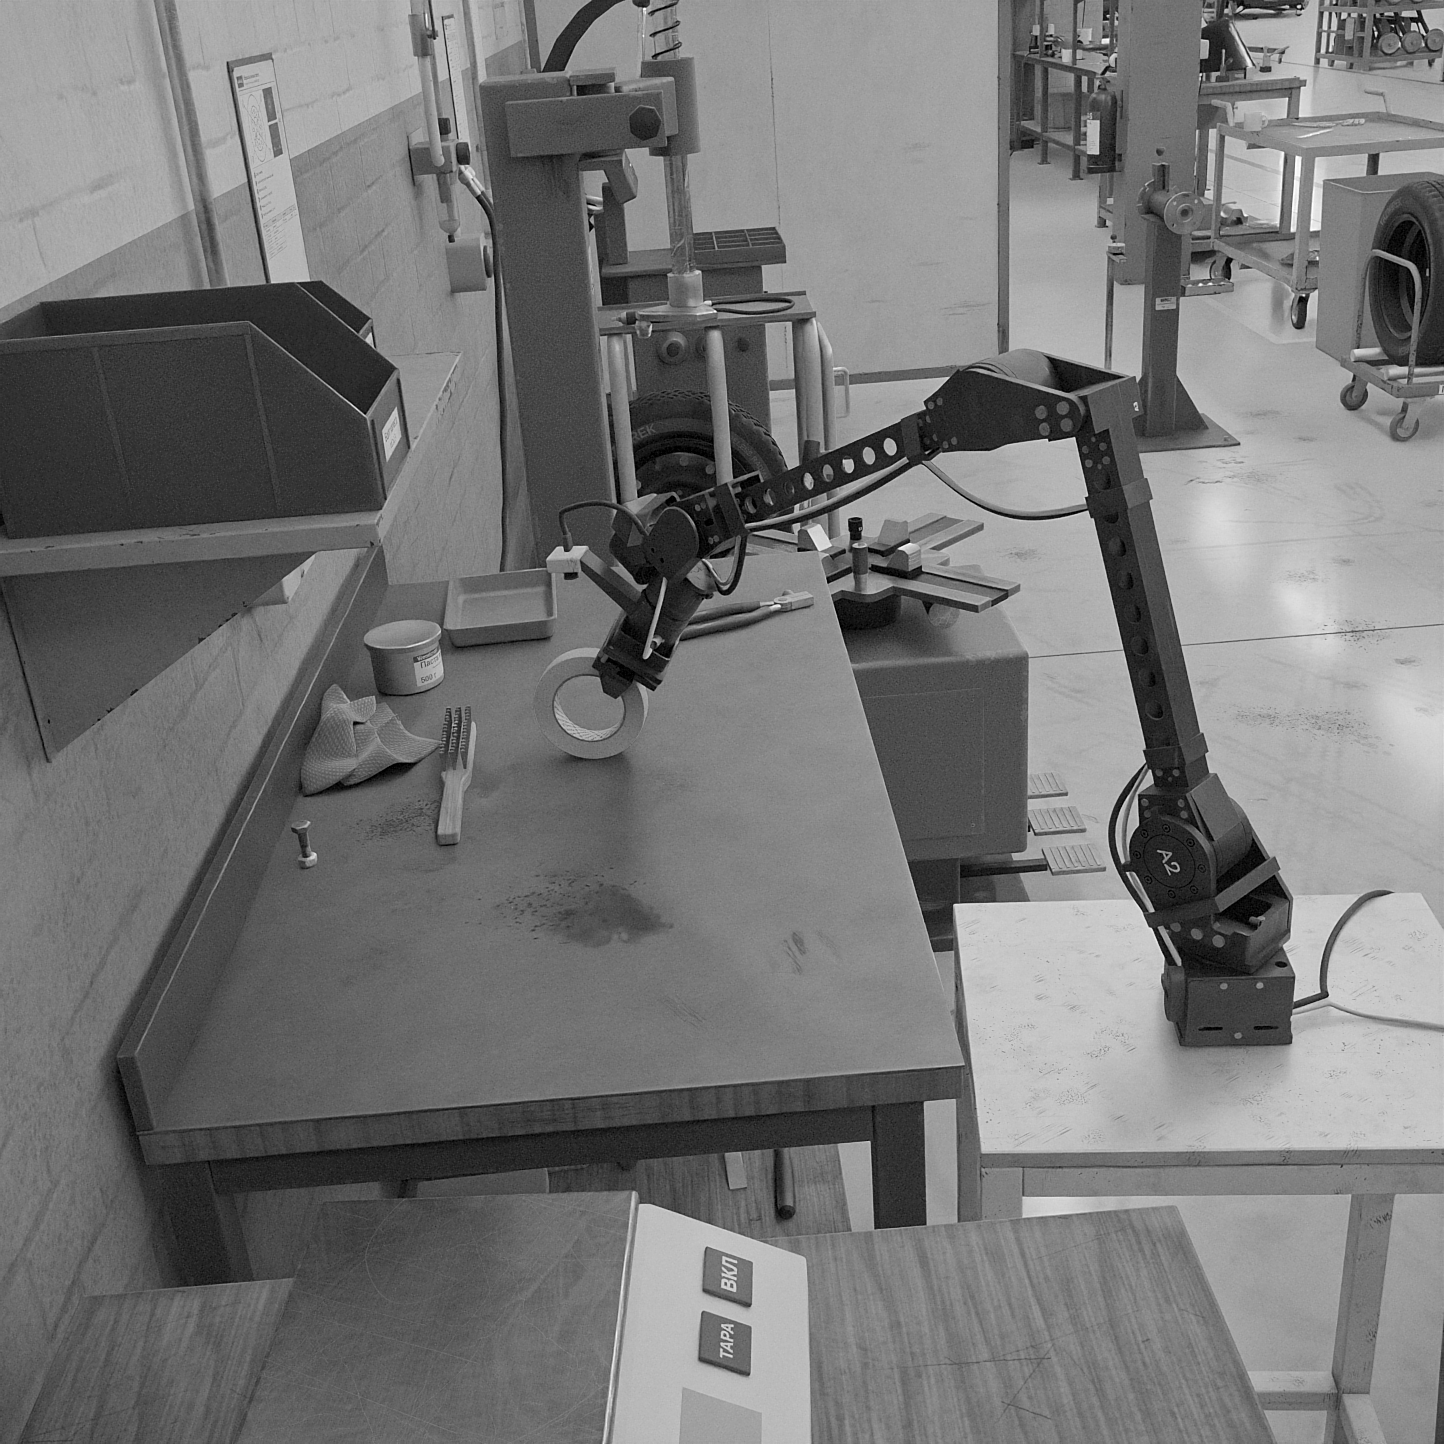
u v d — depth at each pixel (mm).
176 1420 944
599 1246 920
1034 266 9174
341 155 2425
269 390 1064
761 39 5785
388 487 1128
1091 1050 1351
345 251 2397
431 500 2997
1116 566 1292
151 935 1366
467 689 1999
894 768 2834
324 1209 964
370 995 1403
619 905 1509
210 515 1097
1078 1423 898
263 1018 1382
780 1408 874
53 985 1161
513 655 2089
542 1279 900
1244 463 5531
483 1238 933
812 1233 2024
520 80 2504
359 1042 1341
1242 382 6517
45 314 1181
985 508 1372
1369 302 5912
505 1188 1982
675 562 1622
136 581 1137
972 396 1300
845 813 1641
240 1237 1345
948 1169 2433
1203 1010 1330
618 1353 850
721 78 5833
